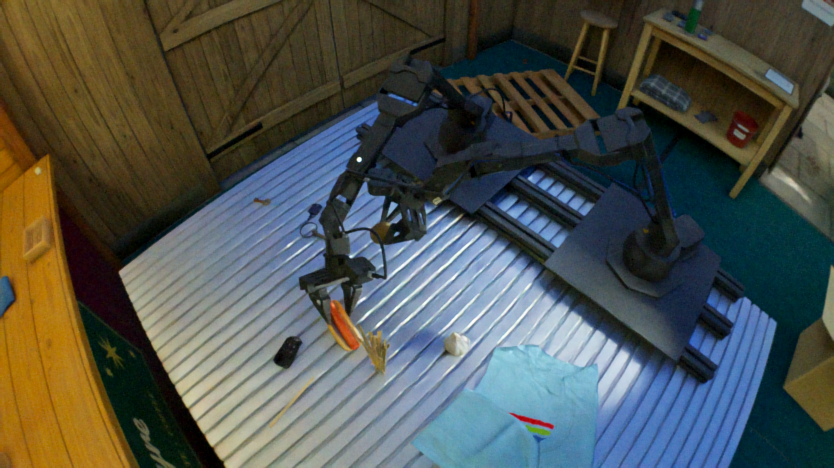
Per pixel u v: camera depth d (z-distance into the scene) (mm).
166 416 1201
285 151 2577
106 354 1043
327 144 1211
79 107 1365
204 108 1967
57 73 1183
